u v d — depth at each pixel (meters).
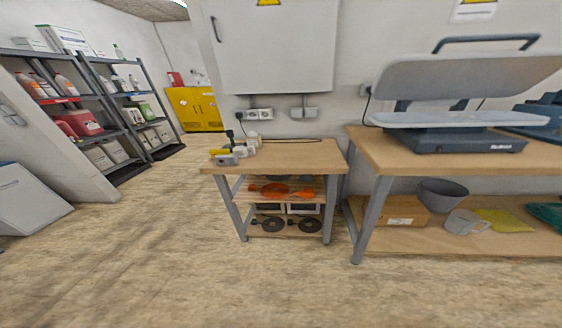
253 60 0.797
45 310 0.883
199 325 0.810
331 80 0.832
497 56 0.574
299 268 1.039
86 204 1.662
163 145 2.744
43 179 1.513
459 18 0.761
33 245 1.249
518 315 0.808
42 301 0.921
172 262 1.098
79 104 2.030
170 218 1.456
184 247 1.196
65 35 1.700
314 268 1.036
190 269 1.054
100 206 1.628
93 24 2.202
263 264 1.068
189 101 3.381
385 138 0.826
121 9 2.499
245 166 0.794
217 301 0.896
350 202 1.308
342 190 1.324
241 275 1.012
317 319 0.817
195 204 1.612
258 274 1.014
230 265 1.069
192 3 0.773
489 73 0.630
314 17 0.696
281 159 0.852
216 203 1.616
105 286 0.980
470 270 0.999
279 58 0.787
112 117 1.981
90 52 1.897
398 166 0.568
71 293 0.952
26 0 1.674
